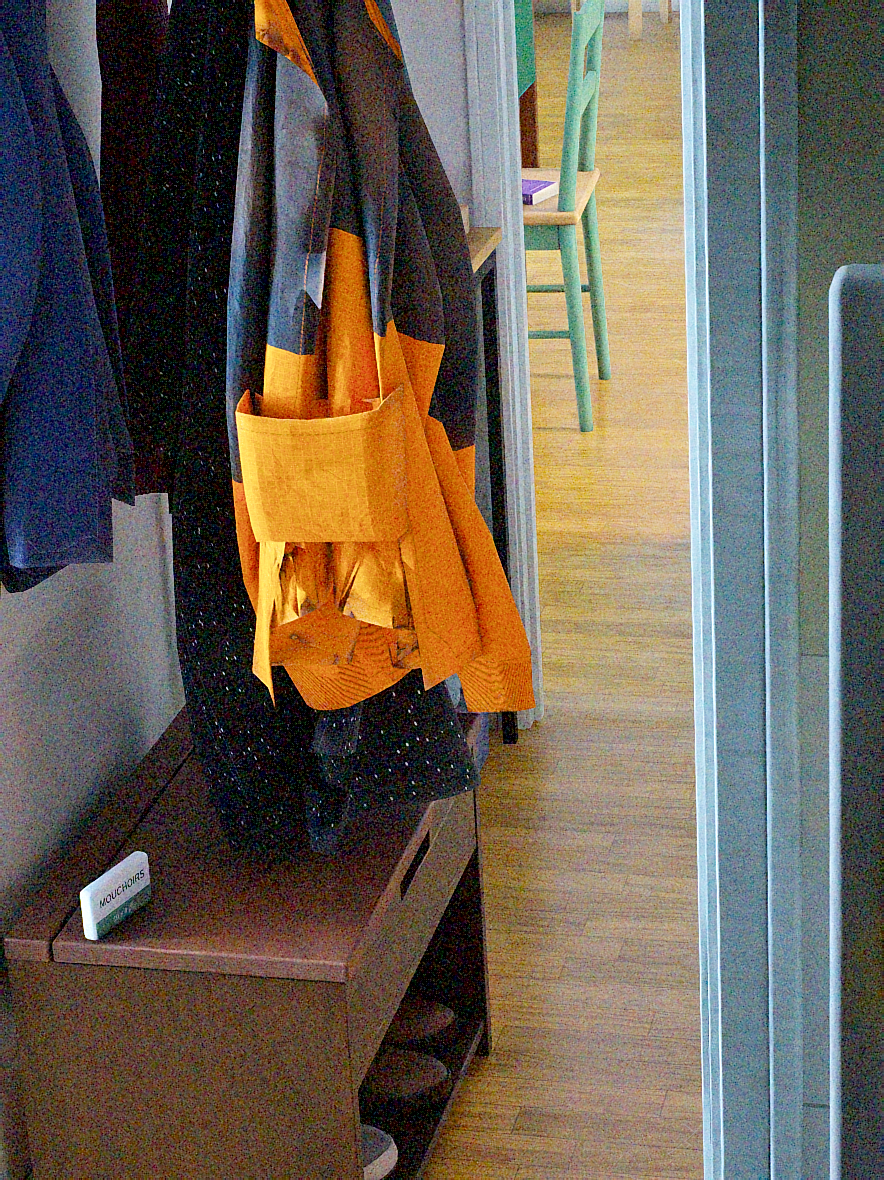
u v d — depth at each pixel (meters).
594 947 3.631
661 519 5.120
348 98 2.450
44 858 3.030
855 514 1.198
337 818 2.844
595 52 5.676
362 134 2.449
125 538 3.243
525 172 5.789
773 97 1.220
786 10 1.205
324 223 2.456
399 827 2.976
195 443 2.723
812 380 1.276
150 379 2.721
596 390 5.873
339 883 2.863
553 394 5.862
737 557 1.310
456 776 2.913
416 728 2.887
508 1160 3.178
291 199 2.459
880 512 1.195
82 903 2.761
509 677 2.617
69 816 3.099
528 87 6.409
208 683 2.807
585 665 4.503
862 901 1.266
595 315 5.885
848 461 1.190
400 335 2.544
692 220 1.307
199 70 2.653
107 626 3.195
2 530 2.730
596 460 5.450
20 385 2.591
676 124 8.270
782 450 1.279
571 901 3.753
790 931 1.370
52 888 2.886
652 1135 3.211
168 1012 2.780
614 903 3.741
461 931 3.334
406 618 2.545
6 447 2.614
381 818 2.999
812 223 1.249
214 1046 2.782
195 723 2.833
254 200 2.468
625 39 9.583
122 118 2.943
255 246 2.478
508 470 4.128
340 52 2.447
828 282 1.258
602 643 4.585
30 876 2.992
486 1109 3.281
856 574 1.208
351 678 2.711
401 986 2.953
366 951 2.805
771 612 1.310
